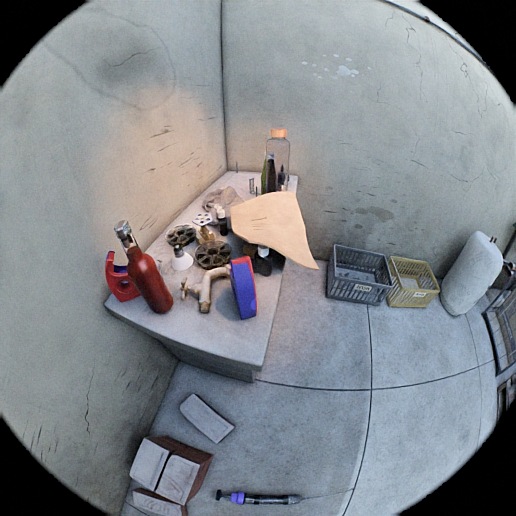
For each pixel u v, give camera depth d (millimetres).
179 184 675
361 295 1118
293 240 529
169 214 653
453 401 376
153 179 527
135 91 319
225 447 506
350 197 1017
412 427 400
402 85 473
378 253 1136
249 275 320
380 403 584
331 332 950
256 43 547
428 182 758
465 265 713
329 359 830
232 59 635
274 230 527
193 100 587
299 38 482
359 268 1264
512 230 454
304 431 557
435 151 620
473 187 586
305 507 201
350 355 829
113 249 419
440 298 986
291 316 1048
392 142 718
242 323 371
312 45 496
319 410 630
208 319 377
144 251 550
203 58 514
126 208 443
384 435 434
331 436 513
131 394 459
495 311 613
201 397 698
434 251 1015
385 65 435
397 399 568
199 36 406
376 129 710
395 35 253
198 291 400
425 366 652
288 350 891
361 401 622
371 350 831
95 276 363
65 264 271
